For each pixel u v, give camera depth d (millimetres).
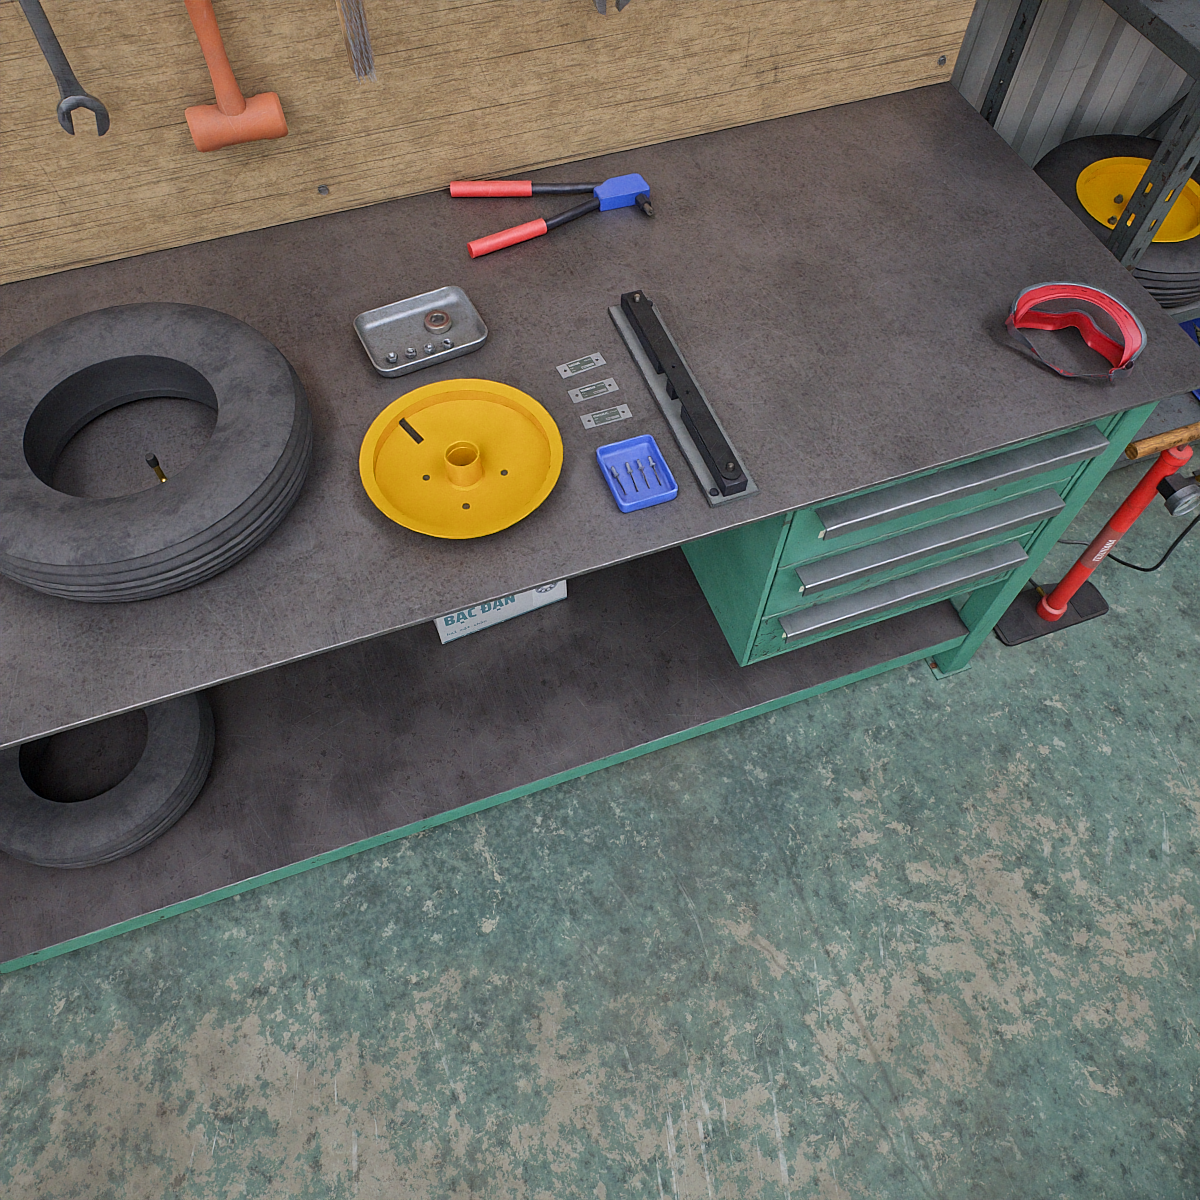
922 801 1808
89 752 1650
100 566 952
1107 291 1290
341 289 1269
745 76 1398
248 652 992
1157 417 2110
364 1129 1518
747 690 1729
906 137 1458
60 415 1092
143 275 1277
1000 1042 1596
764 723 1885
